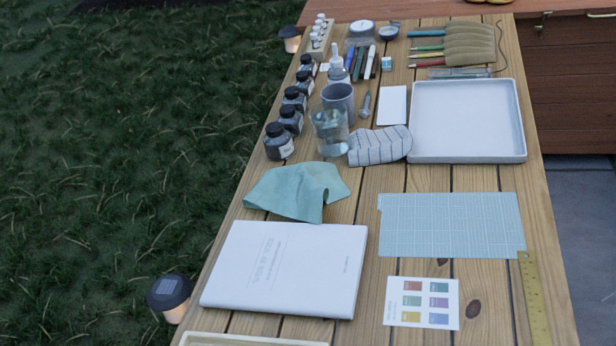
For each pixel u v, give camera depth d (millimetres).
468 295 690
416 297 699
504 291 686
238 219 866
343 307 687
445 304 684
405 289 711
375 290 718
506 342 632
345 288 709
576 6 1492
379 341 659
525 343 628
